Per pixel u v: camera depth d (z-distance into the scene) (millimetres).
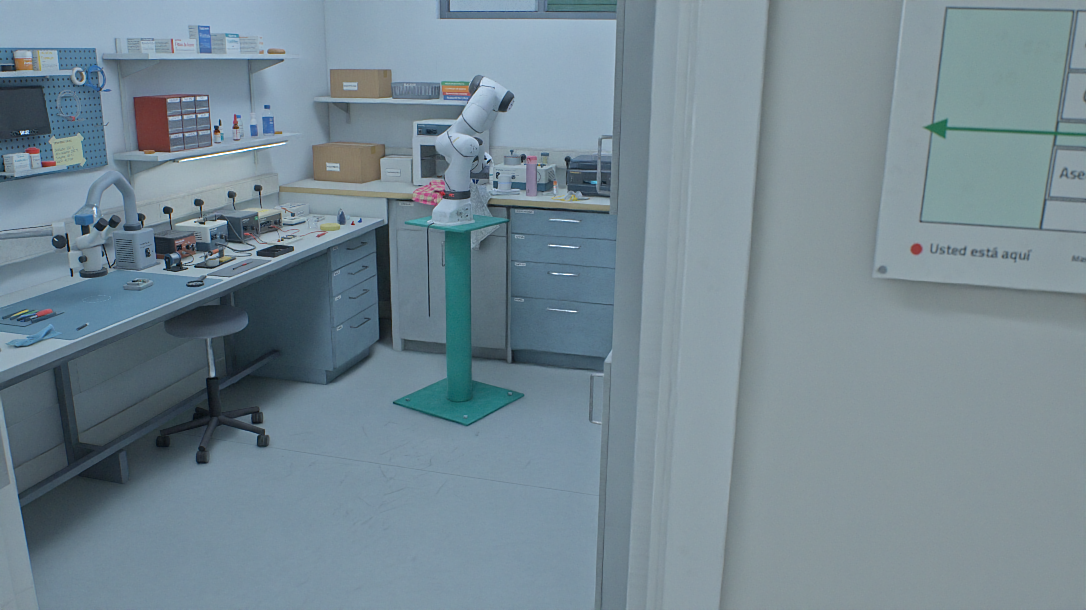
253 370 4143
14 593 1322
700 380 883
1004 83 737
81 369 3387
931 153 767
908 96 760
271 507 3158
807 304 847
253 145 4092
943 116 757
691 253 852
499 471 3470
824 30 779
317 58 5029
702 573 939
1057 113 732
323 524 3051
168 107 3623
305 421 3909
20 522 1349
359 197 4628
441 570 2790
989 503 850
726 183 825
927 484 861
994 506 849
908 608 901
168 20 3774
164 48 3557
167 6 3759
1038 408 814
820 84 792
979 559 867
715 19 790
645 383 1007
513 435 3804
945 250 785
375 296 4665
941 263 789
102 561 2789
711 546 928
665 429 930
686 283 861
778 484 903
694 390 888
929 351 828
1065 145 736
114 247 3447
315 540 2948
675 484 920
